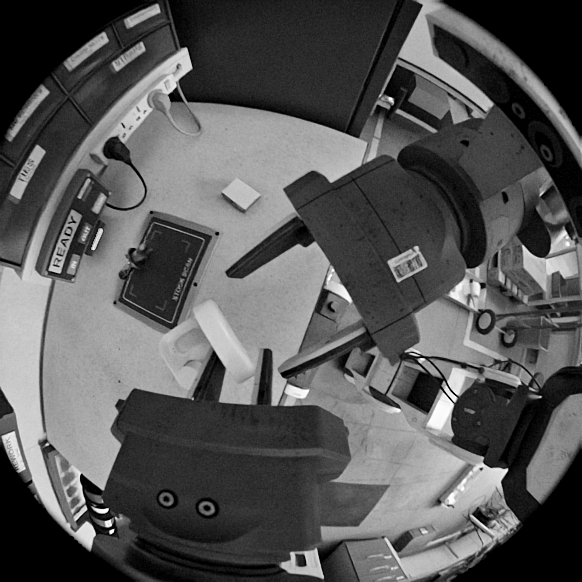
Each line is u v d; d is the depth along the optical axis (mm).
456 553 700
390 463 1164
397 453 1176
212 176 348
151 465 55
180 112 363
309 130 374
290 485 57
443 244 93
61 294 299
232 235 339
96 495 256
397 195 99
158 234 327
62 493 196
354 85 266
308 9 126
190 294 322
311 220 110
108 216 326
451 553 778
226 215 342
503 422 179
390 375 547
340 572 694
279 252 150
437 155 80
